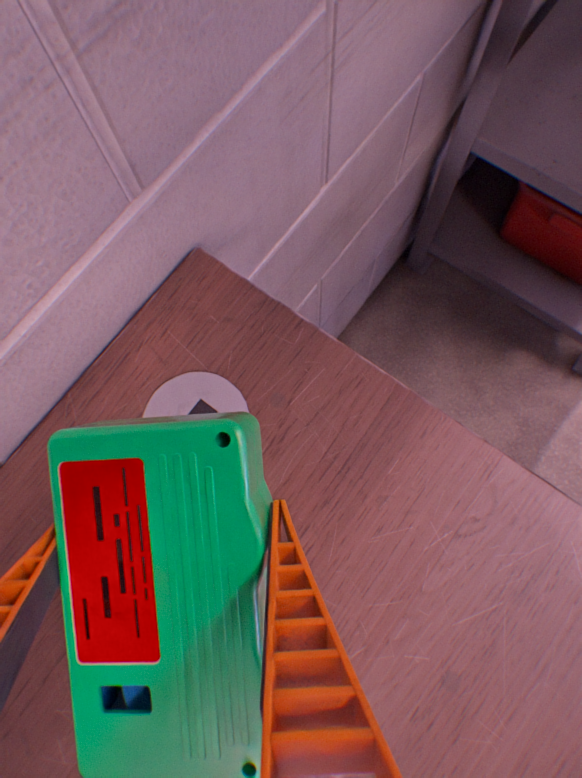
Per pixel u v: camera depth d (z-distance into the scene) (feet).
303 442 1.097
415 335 3.735
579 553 1.019
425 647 0.981
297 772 0.371
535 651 0.973
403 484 1.066
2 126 0.669
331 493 1.066
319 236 2.008
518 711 0.947
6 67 0.628
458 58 2.150
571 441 3.490
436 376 3.646
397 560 1.026
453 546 1.030
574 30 2.712
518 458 3.470
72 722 0.965
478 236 3.499
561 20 2.733
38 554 0.539
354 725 0.397
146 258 1.117
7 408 1.023
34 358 1.001
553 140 2.528
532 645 0.976
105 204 0.916
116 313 1.146
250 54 1.000
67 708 0.972
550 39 2.700
